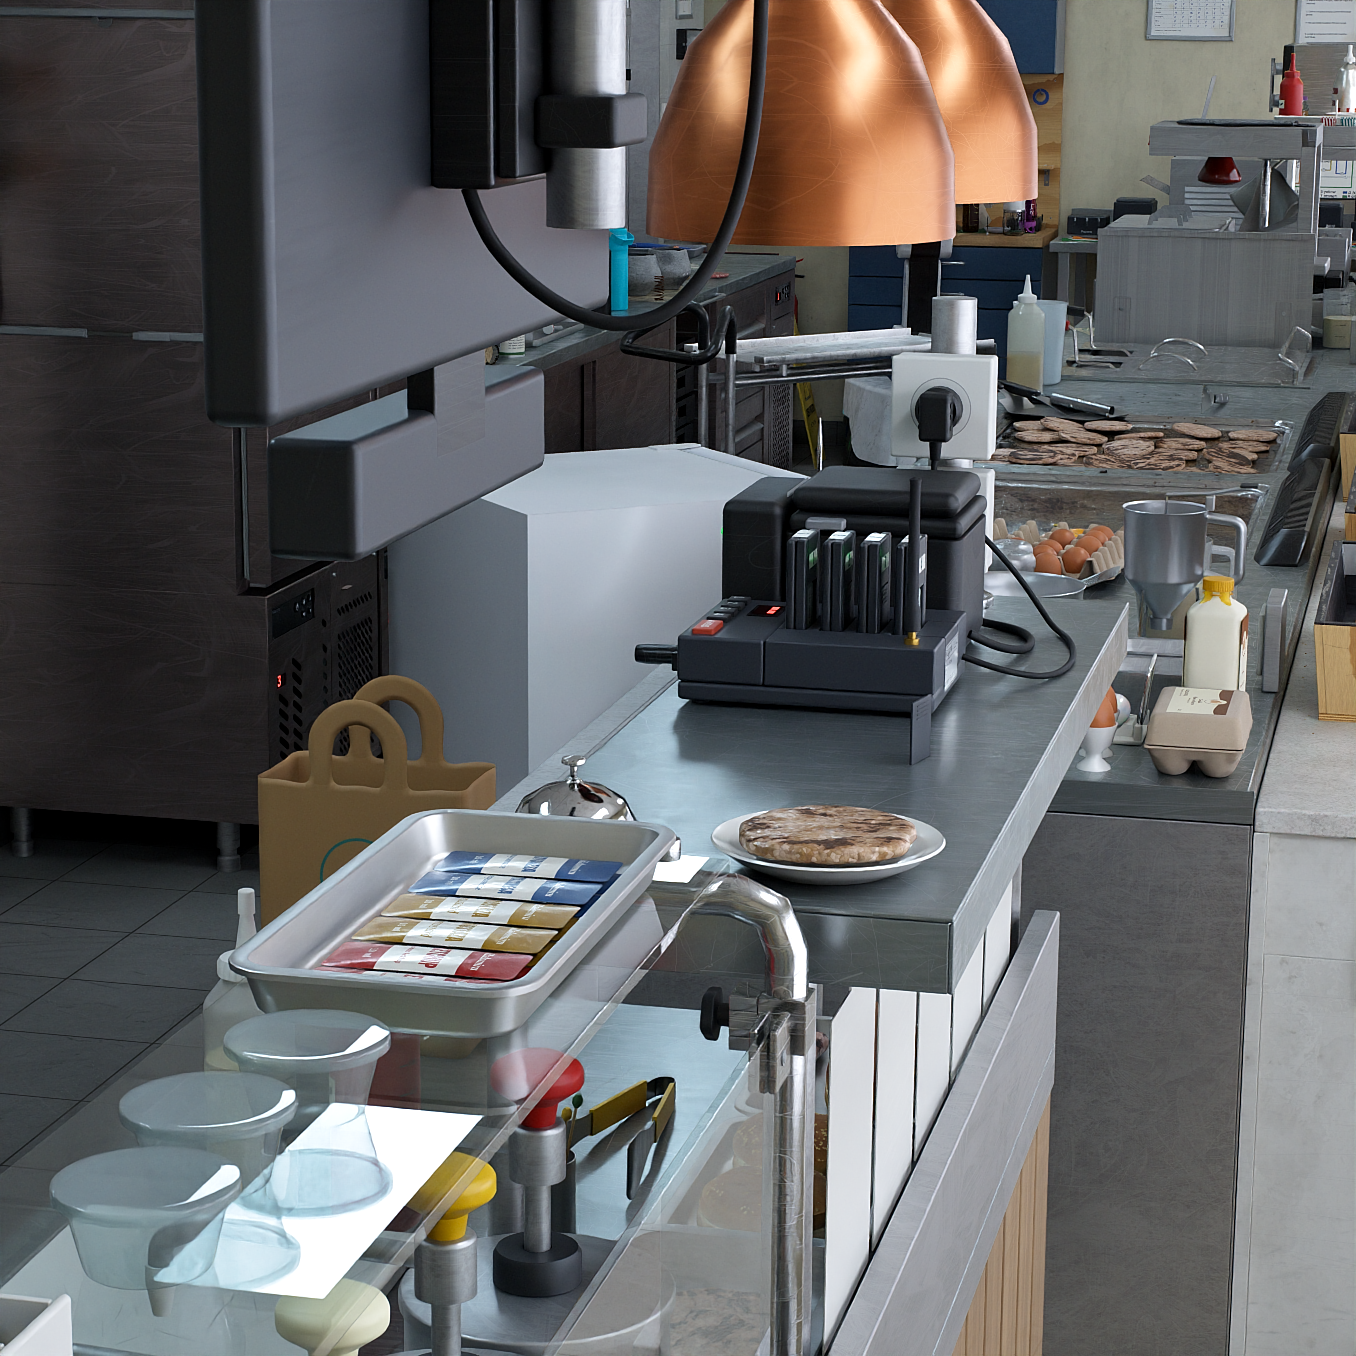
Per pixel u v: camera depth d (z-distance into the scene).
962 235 11.958
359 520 1.389
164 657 6.436
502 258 1.441
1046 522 5.656
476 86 1.425
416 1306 1.731
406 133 1.403
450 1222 1.571
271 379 1.263
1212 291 8.198
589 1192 2.427
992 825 1.964
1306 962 3.700
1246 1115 3.746
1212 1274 3.798
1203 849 3.691
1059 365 7.432
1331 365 7.854
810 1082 1.825
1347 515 4.943
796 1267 1.768
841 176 1.880
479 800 2.724
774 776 2.082
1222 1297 3.801
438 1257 1.570
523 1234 1.773
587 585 5.991
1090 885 3.732
